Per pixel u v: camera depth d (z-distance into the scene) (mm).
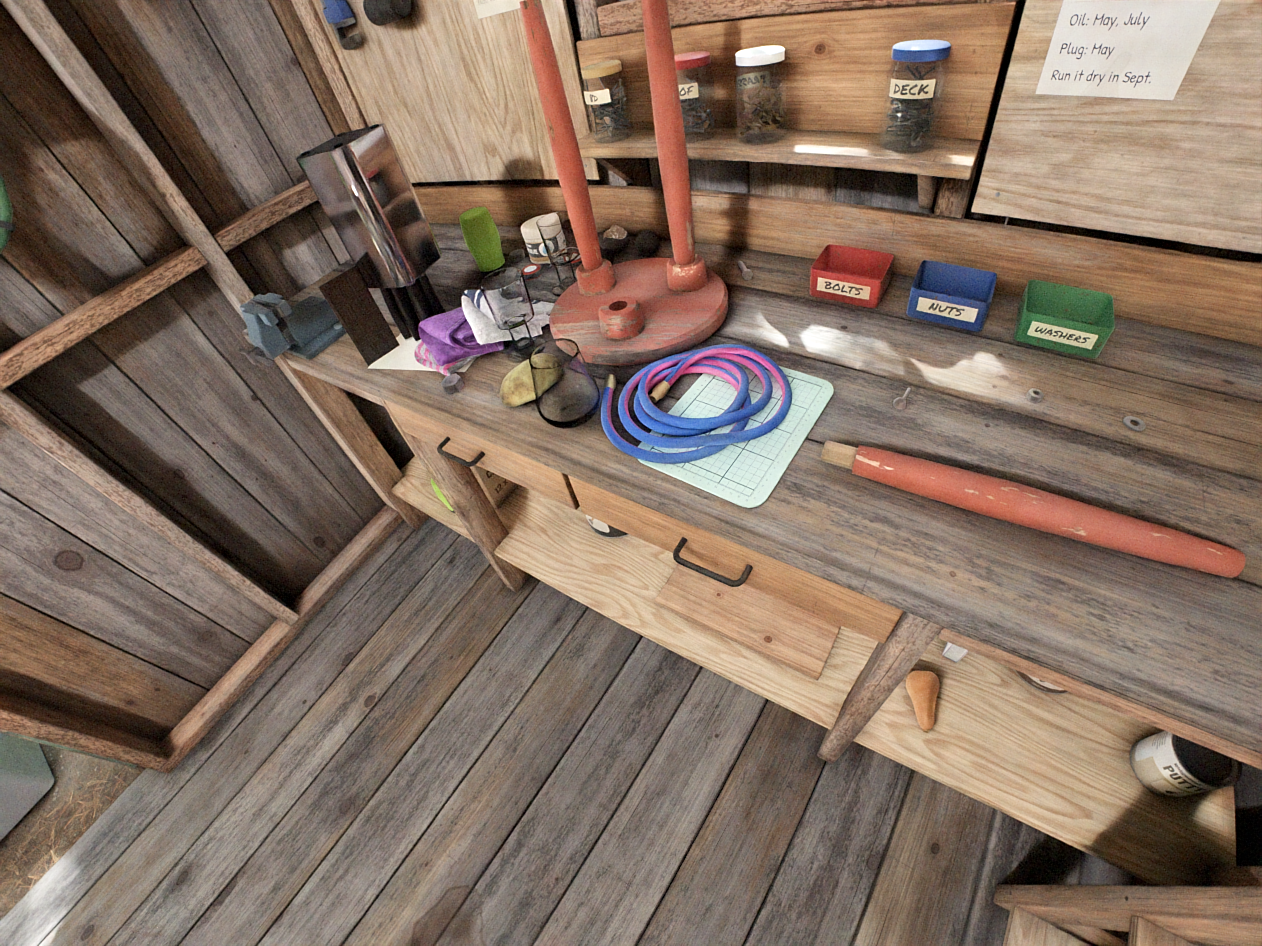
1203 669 355
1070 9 471
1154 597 402
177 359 1152
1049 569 441
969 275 714
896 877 939
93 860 1197
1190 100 465
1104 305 626
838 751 1017
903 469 505
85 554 1096
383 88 1117
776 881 980
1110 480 488
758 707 1234
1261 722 322
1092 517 429
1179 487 465
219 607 1430
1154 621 389
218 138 1062
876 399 628
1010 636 416
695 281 792
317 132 1238
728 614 1163
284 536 1558
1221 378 547
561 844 1099
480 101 1008
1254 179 474
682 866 1031
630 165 955
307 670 1512
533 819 1145
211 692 1459
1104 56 482
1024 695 929
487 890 1054
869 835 1001
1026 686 939
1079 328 591
